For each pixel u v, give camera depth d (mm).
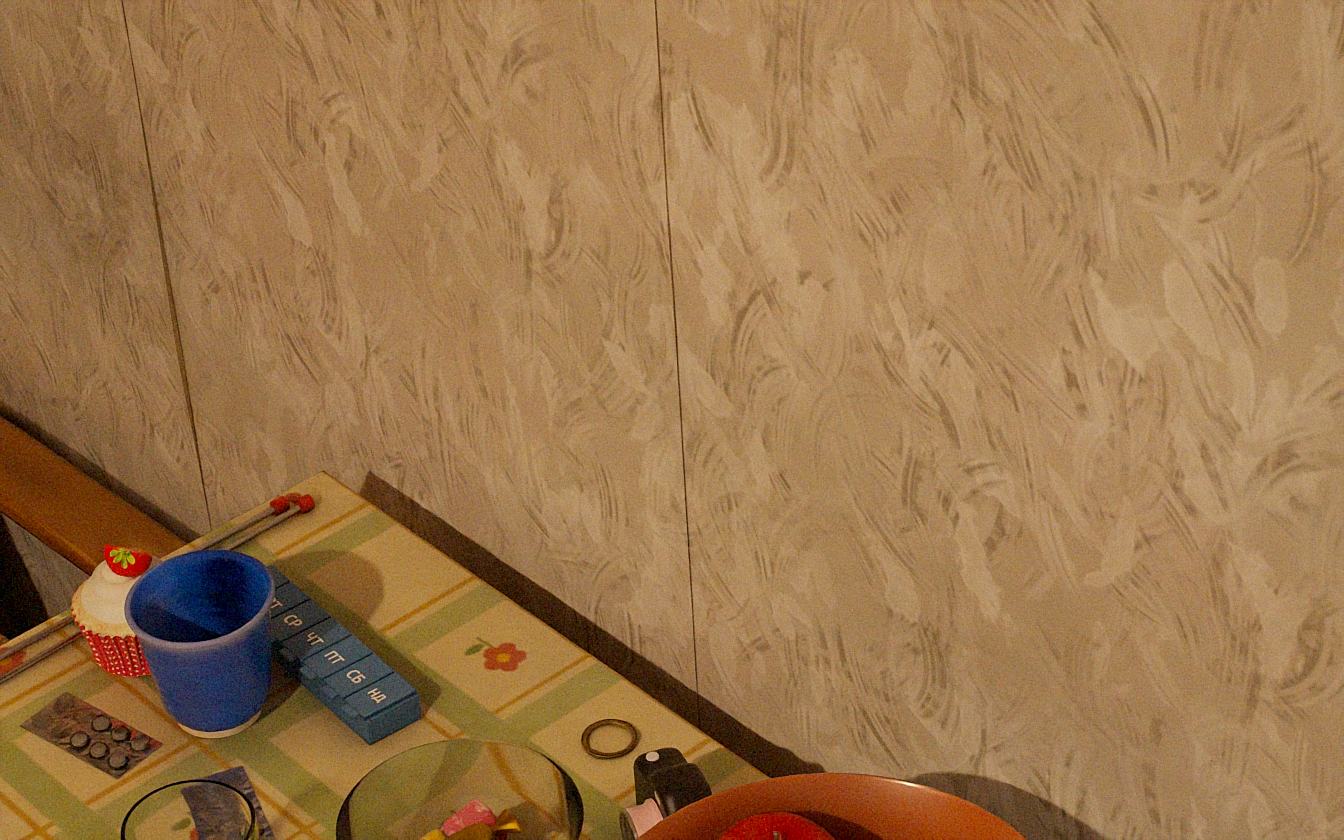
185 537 2401
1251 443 1464
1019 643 1664
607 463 1898
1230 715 1559
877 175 1586
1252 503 1481
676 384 1804
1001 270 1545
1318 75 1335
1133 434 1524
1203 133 1401
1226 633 1535
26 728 1873
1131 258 1471
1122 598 1583
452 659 1903
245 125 2054
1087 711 1645
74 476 2406
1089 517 1576
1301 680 1508
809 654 1821
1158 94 1412
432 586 1960
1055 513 1594
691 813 1639
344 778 1825
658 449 1848
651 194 1741
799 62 1594
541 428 1938
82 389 2427
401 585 1962
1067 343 1531
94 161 2243
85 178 2265
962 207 1547
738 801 1649
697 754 1825
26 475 2413
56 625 1941
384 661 1905
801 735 1865
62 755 1853
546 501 1971
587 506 1937
